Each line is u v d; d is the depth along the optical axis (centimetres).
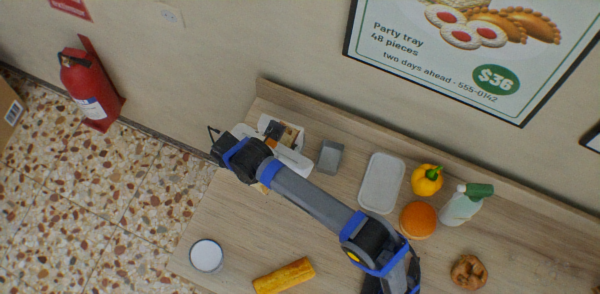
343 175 140.4
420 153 137.3
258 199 137.1
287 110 147.8
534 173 128.5
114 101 201.3
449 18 92.2
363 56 114.9
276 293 127.4
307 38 120.7
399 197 138.3
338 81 131.8
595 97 92.9
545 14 79.9
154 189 233.2
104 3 146.3
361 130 140.3
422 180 130.7
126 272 217.5
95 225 225.4
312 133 145.1
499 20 86.6
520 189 130.4
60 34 182.1
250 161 99.1
